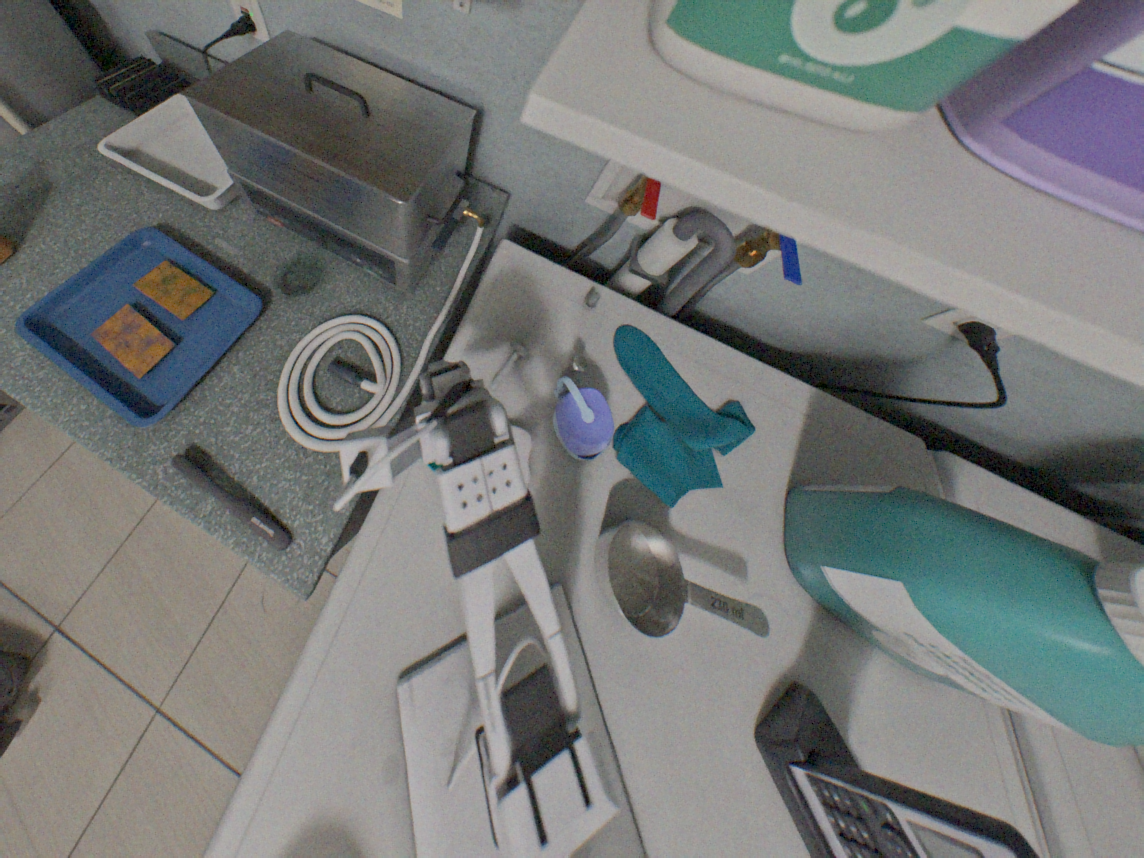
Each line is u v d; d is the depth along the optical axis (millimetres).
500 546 232
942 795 360
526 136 626
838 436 545
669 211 603
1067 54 174
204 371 517
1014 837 245
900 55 163
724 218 567
